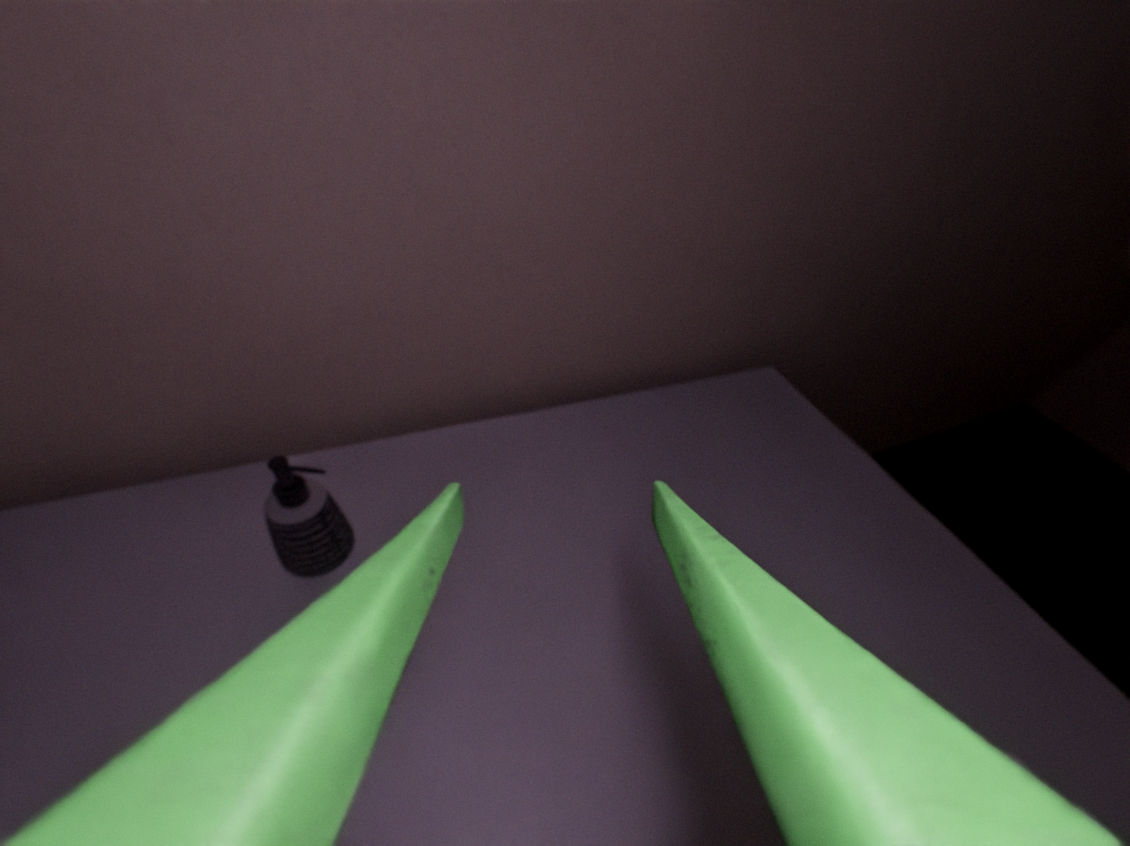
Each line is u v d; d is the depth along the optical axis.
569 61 0.527
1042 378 2.378
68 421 0.584
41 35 0.367
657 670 0.572
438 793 0.458
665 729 0.528
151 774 0.051
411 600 0.095
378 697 0.078
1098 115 0.998
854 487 0.851
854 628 0.653
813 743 0.057
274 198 0.506
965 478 2.109
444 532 0.123
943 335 1.491
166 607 0.536
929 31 0.687
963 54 0.741
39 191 0.429
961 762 0.052
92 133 0.416
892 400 1.722
